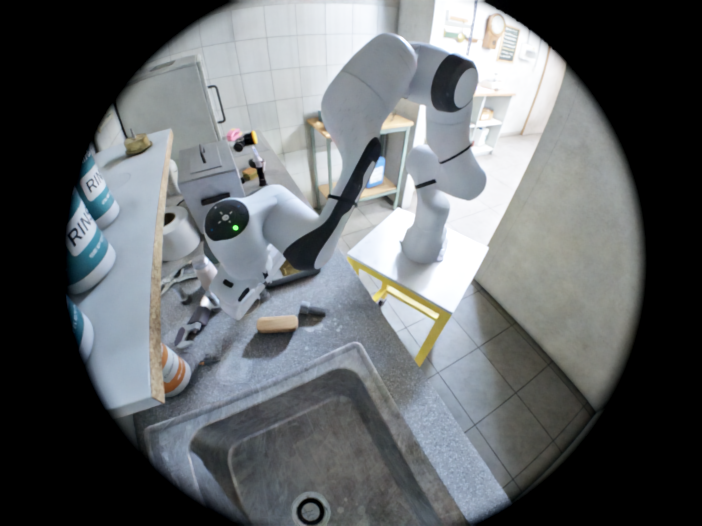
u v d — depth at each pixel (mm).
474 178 645
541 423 1211
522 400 1304
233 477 515
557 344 1401
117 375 164
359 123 374
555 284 1318
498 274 1679
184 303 637
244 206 369
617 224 938
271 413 552
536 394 1323
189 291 675
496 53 2899
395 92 380
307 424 611
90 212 254
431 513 386
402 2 1504
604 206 971
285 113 1771
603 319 1106
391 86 369
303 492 507
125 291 218
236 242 362
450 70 373
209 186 724
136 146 422
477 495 383
